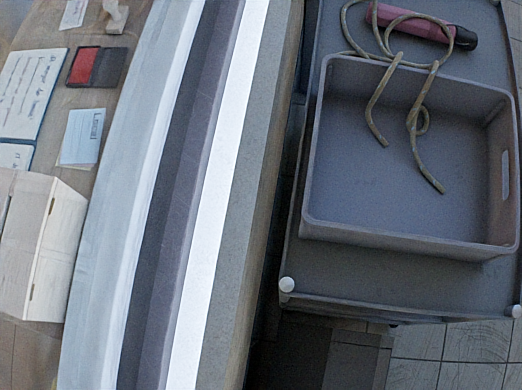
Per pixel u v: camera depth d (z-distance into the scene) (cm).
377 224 75.0
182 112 61.0
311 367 96.4
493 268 72.4
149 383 55.9
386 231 62.1
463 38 80.7
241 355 85.6
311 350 98.1
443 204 75.3
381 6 81.4
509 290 71.2
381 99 79.8
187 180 63.2
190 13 55.7
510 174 65.6
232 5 71.1
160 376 56.4
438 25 80.3
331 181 77.3
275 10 76.3
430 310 69.2
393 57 76.5
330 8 87.9
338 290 73.0
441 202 75.5
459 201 75.3
